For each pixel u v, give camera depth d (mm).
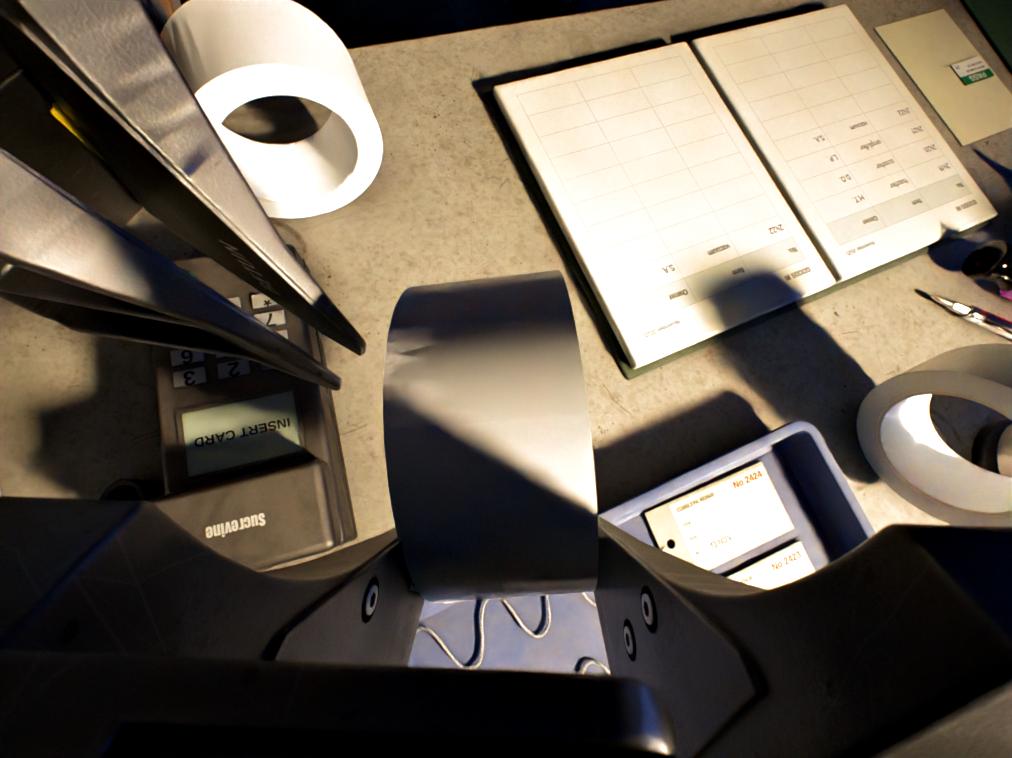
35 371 247
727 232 321
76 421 244
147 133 81
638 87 345
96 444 242
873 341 329
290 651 54
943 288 351
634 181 322
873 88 381
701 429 293
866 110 373
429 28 1565
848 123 366
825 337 324
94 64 72
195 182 90
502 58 350
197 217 104
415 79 333
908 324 338
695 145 338
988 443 311
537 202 320
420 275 293
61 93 81
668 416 292
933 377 247
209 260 240
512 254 307
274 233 105
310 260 286
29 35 68
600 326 302
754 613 50
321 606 62
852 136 363
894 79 388
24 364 247
